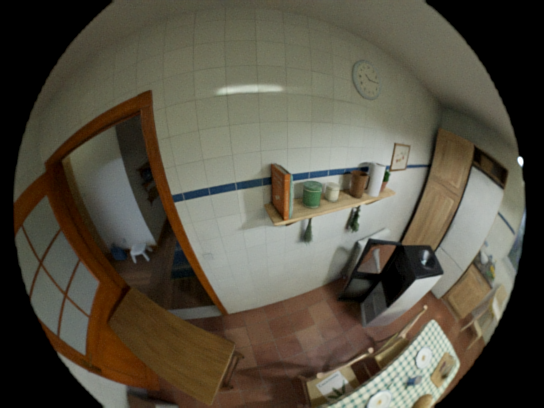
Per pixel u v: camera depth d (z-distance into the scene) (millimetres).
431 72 461
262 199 961
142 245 2211
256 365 1080
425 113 993
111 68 283
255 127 737
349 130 887
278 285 1527
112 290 835
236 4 307
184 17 291
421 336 522
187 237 927
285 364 1083
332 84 702
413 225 1803
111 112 415
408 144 1125
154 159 635
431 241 1465
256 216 1011
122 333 554
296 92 690
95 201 1630
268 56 552
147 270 2027
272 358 1149
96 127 407
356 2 182
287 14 408
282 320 1532
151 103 492
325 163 963
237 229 1018
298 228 1179
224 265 1152
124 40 214
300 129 806
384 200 1397
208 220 921
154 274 1984
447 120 1053
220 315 1575
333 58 609
